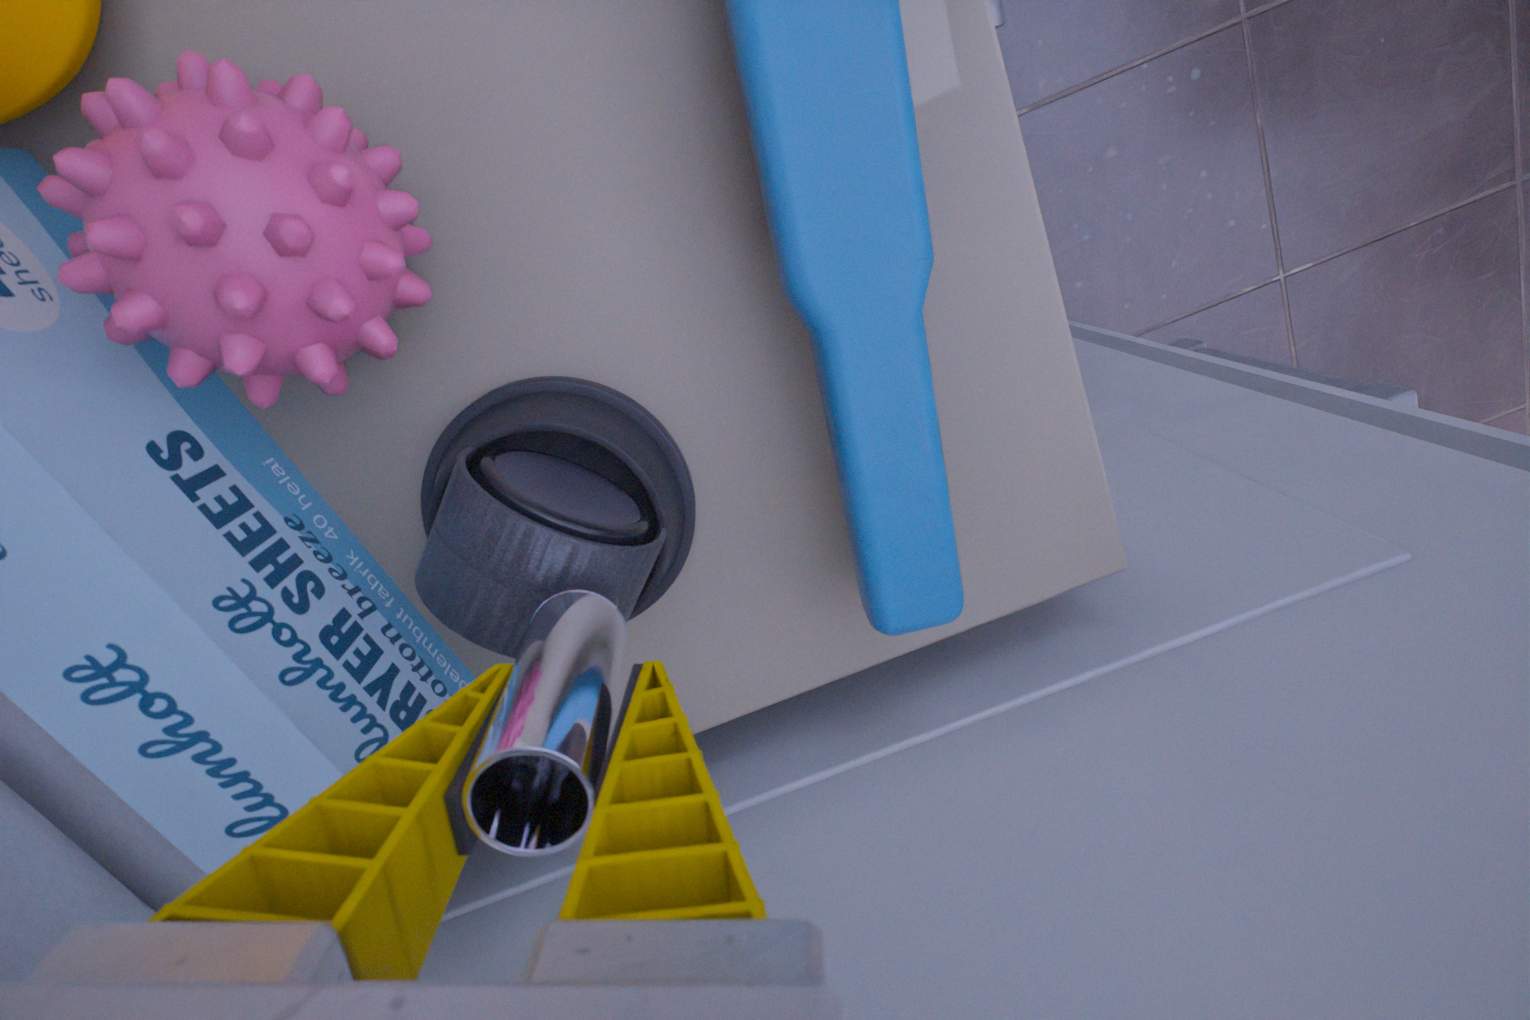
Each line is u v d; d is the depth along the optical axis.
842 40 0.149
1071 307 1.005
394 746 0.117
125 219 0.131
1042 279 0.202
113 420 0.159
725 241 0.194
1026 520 0.224
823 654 0.234
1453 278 1.027
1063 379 0.211
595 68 0.179
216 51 0.173
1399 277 1.022
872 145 0.156
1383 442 0.283
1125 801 0.190
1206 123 0.943
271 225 0.135
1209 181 0.966
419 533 0.213
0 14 0.148
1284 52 0.923
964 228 0.197
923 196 0.161
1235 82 0.930
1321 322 1.035
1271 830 0.170
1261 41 0.917
